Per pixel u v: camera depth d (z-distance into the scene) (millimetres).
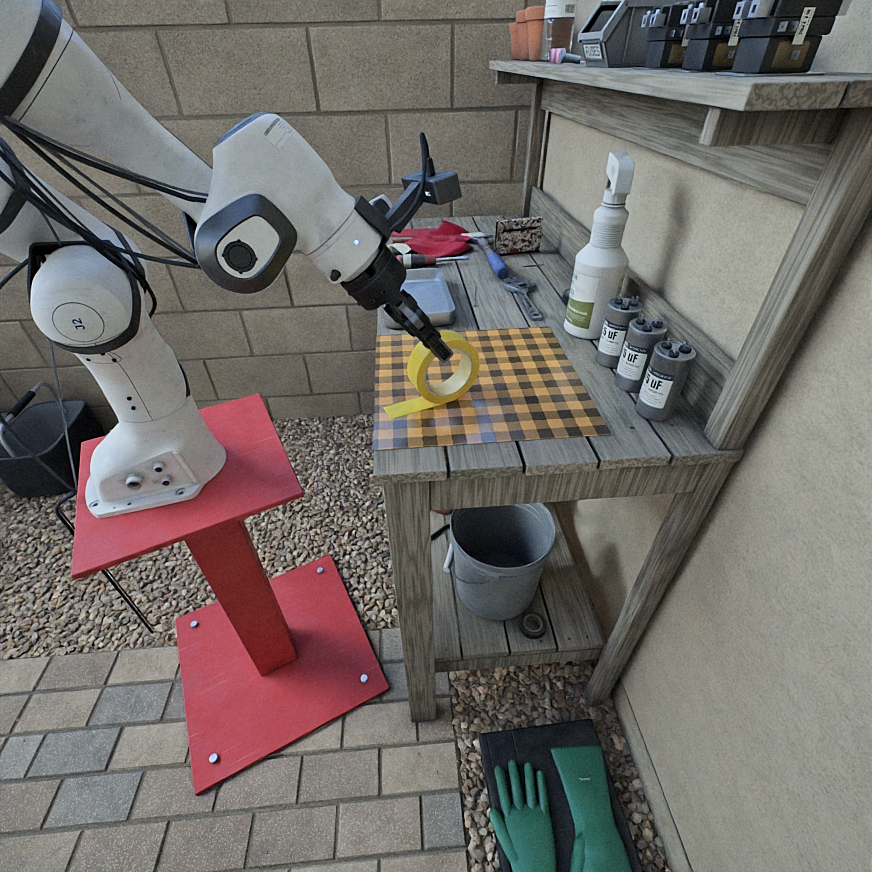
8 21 367
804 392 549
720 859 768
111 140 490
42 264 602
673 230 789
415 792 1051
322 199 501
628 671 1070
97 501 764
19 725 1168
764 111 416
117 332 565
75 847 988
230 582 989
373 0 1265
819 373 528
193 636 1326
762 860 670
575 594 1154
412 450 642
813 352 534
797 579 576
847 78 379
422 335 595
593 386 755
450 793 1044
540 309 980
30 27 376
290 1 1254
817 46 416
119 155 509
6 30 367
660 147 747
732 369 589
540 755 1072
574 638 1068
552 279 1106
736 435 614
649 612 897
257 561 1021
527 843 938
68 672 1266
